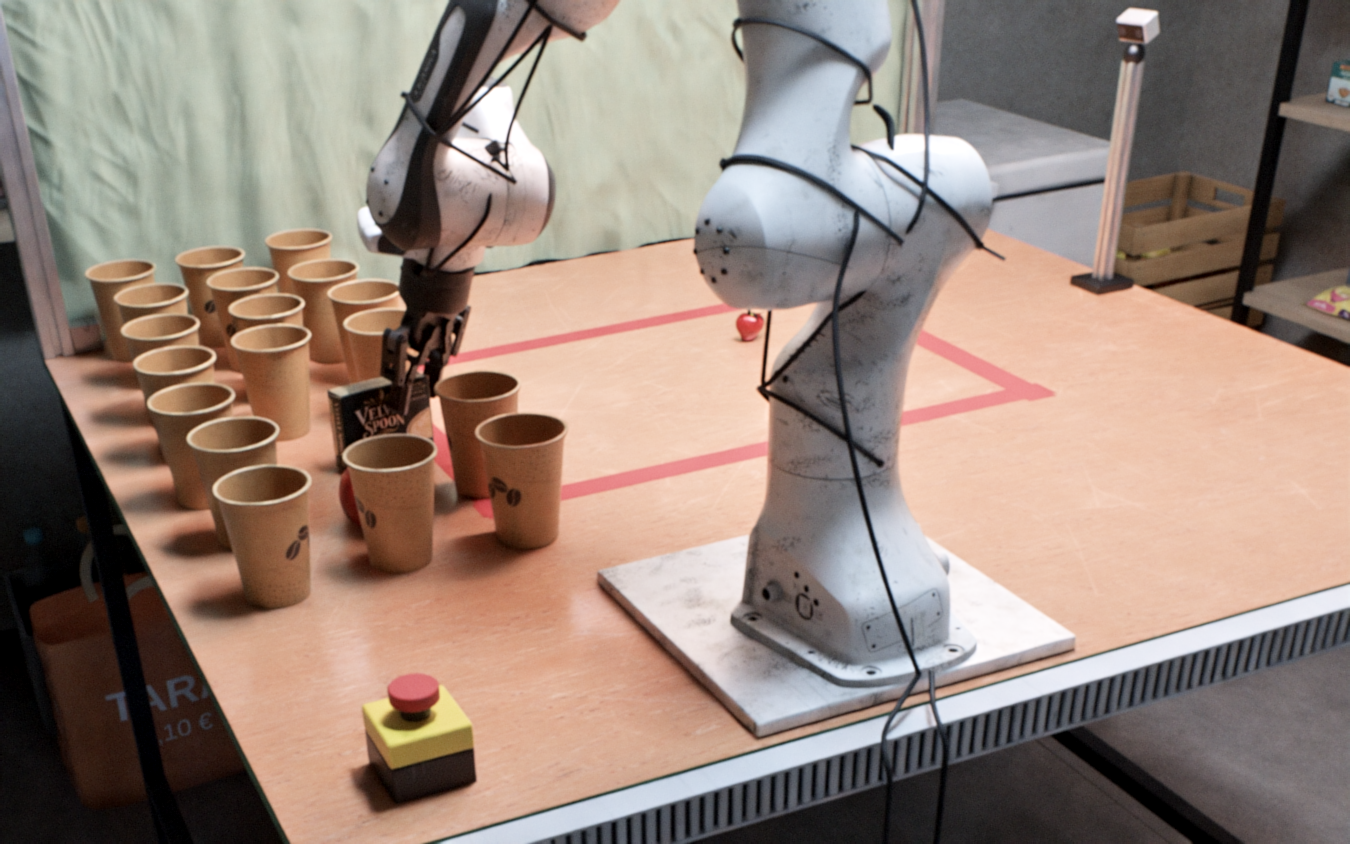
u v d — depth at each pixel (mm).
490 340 2134
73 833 2792
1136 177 3787
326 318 2047
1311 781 2741
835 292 1217
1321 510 1590
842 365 1292
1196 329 2037
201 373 1773
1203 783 2751
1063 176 2960
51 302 2127
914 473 1712
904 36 2467
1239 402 1831
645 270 2358
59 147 2073
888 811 1288
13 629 3273
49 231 2127
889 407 1312
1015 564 1527
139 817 2823
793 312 2168
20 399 3057
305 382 1852
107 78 2068
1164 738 2872
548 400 1942
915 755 1315
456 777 1252
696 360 2032
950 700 1336
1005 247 2365
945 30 3413
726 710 1334
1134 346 1997
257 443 1640
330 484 1763
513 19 1373
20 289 2959
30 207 2062
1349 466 1673
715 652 1387
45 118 2052
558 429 1590
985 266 2295
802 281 1218
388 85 2206
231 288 1999
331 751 1311
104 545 2312
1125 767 2422
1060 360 1969
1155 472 1684
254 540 1478
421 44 2196
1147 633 1406
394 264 2335
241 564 1506
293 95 2170
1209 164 3733
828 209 1199
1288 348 1965
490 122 1534
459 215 1500
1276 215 3436
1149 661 1372
